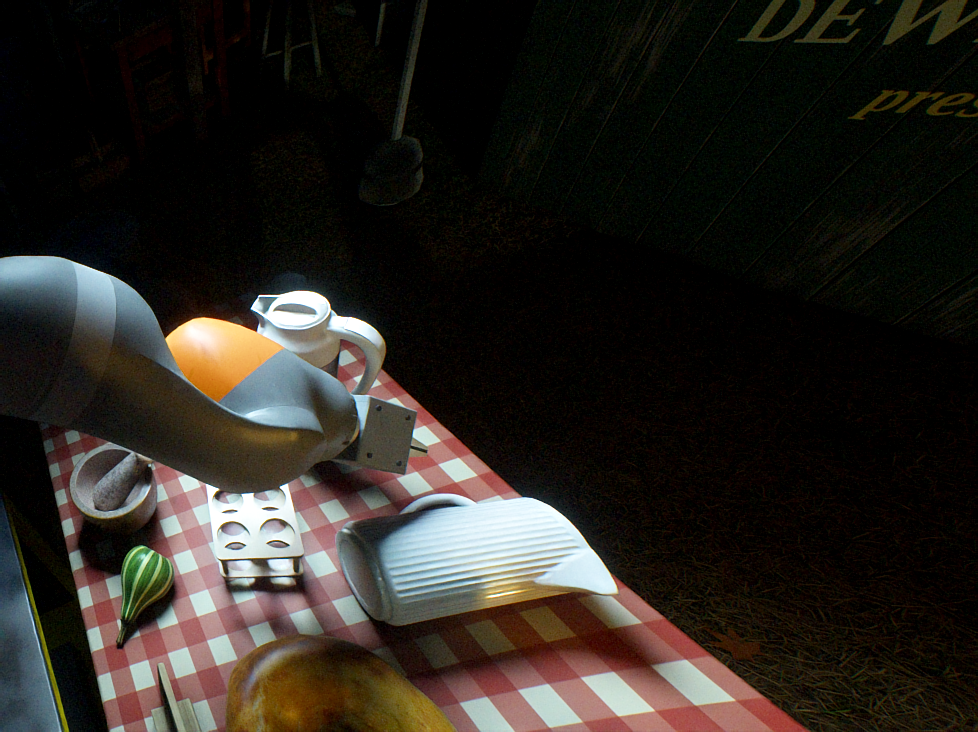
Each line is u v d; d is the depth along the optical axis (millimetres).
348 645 547
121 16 3270
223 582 671
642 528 1272
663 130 1565
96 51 5631
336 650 543
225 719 576
